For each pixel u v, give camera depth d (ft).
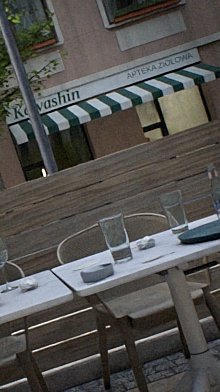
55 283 6.254
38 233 10.334
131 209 10.349
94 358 10.418
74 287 5.556
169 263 5.305
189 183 10.353
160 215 9.438
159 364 10.050
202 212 10.366
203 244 5.570
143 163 10.329
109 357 10.361
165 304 7.946
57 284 6.130
